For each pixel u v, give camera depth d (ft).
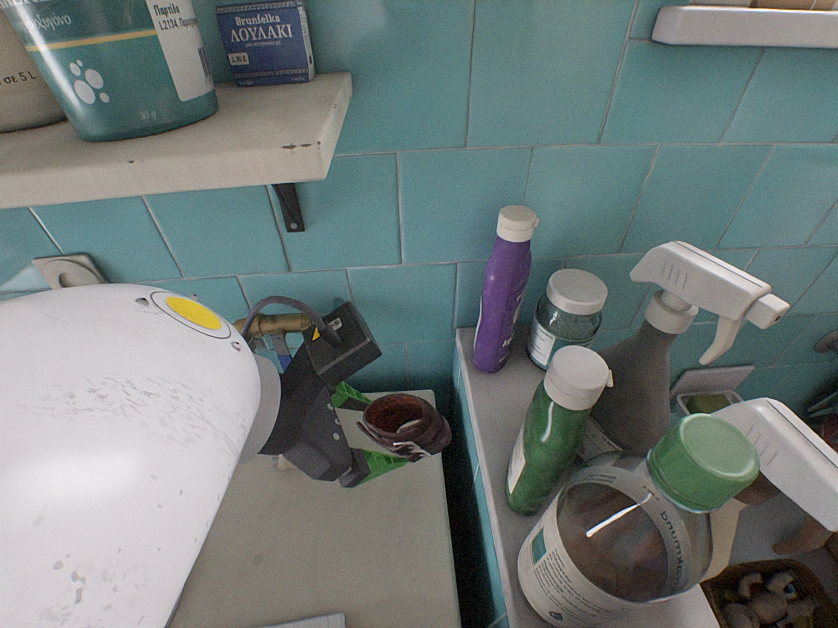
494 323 1.457
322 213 1.442
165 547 0.206
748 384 2.442
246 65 0.963
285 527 1.433
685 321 0.858
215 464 0.270
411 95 1.167
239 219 1.439
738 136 1.279
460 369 1.821
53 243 1.461
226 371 0.369
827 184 1.419
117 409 0.228
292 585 1.281
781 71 1.130
